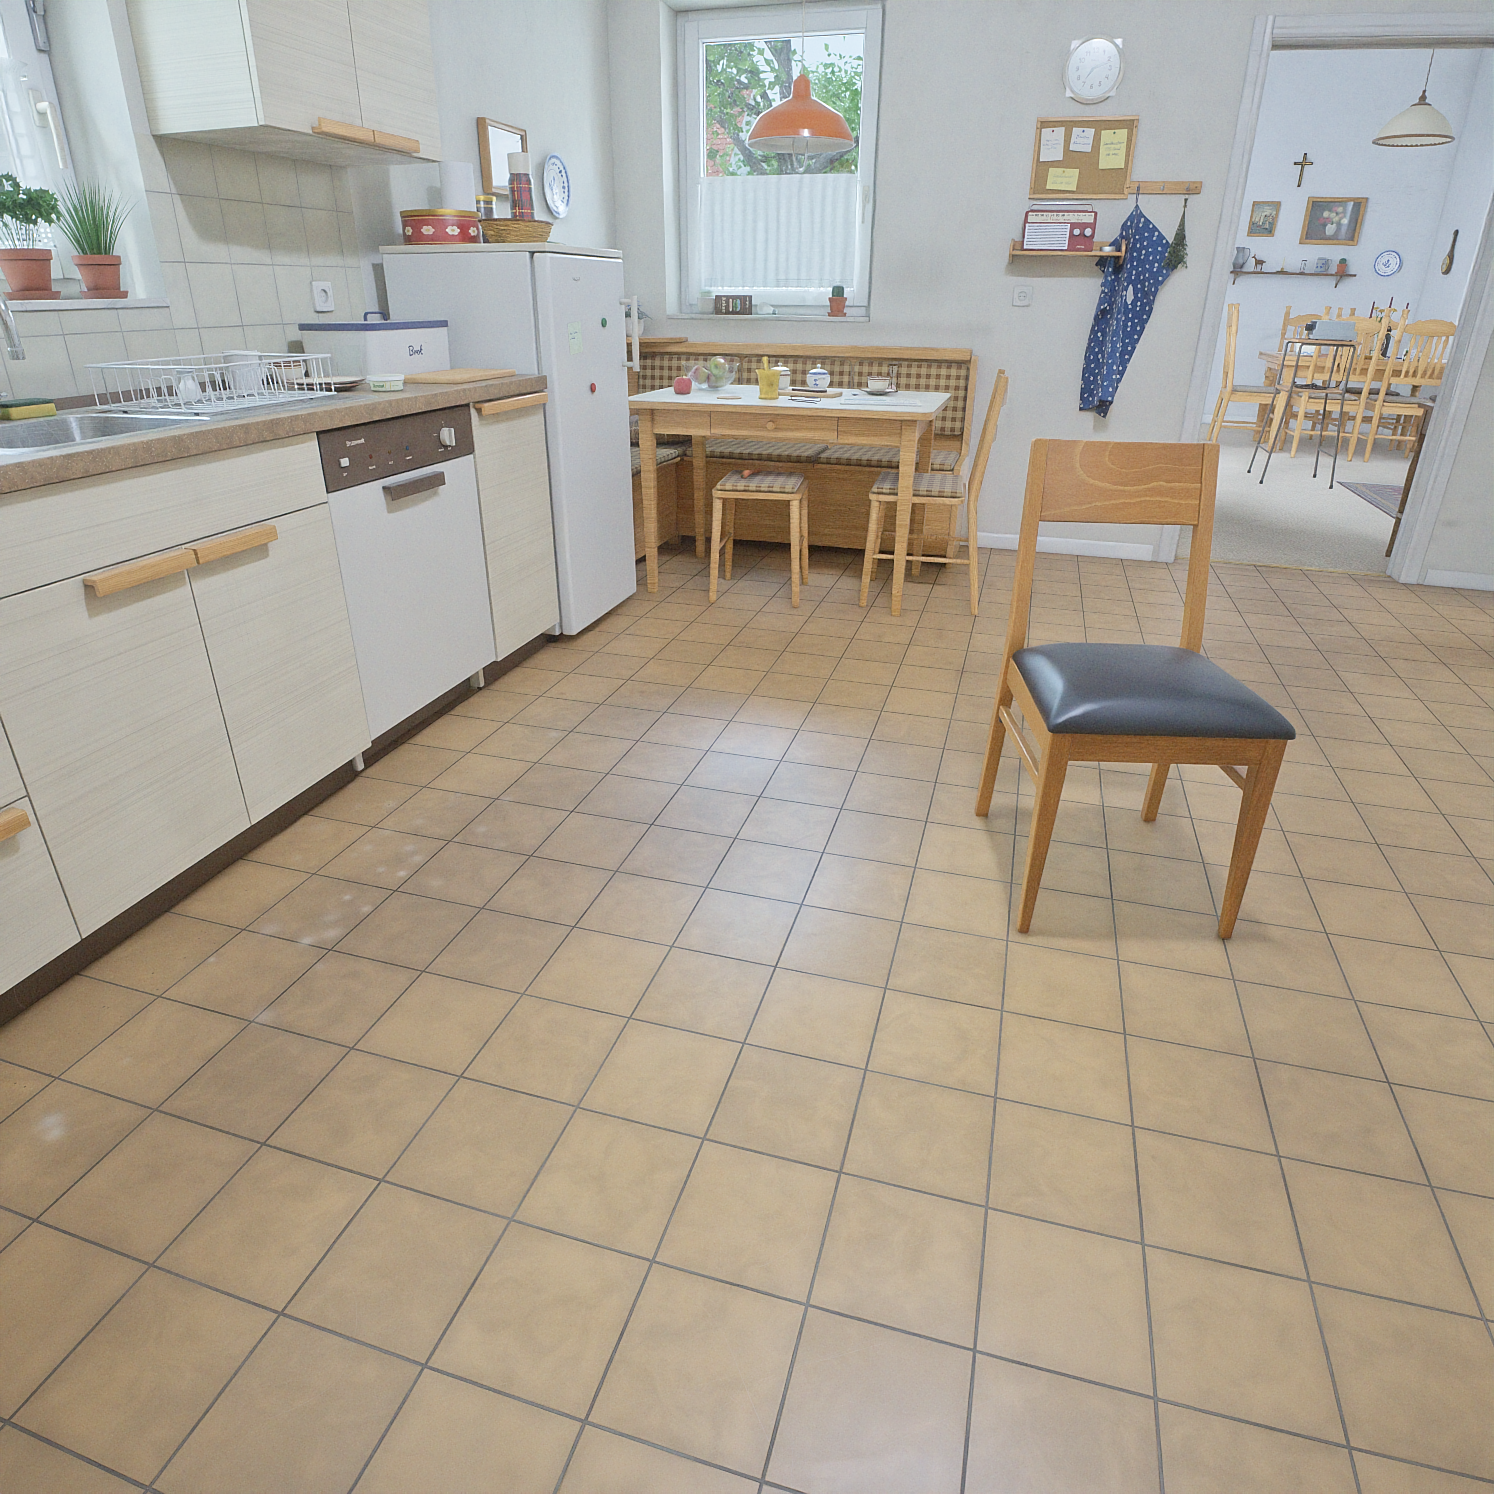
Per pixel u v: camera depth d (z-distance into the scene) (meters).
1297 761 2.444
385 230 2.884
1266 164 8.359
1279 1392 1.011
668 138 4.238
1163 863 1.995
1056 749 1.602
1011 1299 1.115
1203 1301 1.110
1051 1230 1.200
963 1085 1.426
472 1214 1.215
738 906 1.844
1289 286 8.699
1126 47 3.565
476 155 3.276
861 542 4.241
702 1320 1.090
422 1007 1.572
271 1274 1.131
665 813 2.172
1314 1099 1.398
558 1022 1.544
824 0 3.944
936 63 3.766
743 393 3.650
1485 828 2.133
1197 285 3.831
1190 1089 1.418
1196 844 2.065
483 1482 0.930
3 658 1.372
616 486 3.314
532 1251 1.168
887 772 2.368
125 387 2.116
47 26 1.987
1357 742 2.554
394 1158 1.292
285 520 1.886
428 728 2.582
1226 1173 1.278
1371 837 2.095
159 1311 1.083
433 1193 1.242
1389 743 2.550
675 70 4.207
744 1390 1.018
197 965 1.659
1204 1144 1.324
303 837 2.059
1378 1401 1.000
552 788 2.276
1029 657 1.838
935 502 3.408
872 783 2.314
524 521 2.809
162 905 1.796
